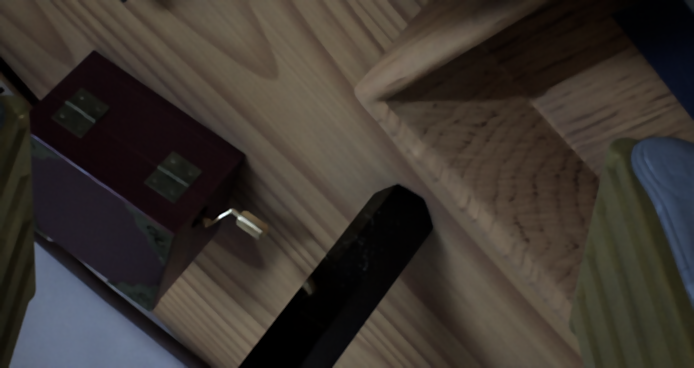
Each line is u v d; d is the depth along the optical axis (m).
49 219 0.499
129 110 0.482
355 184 0.463
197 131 0.484
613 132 0.376
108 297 0.594
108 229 0.481
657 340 0.124
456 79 0.373
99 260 0.499
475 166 0.368
